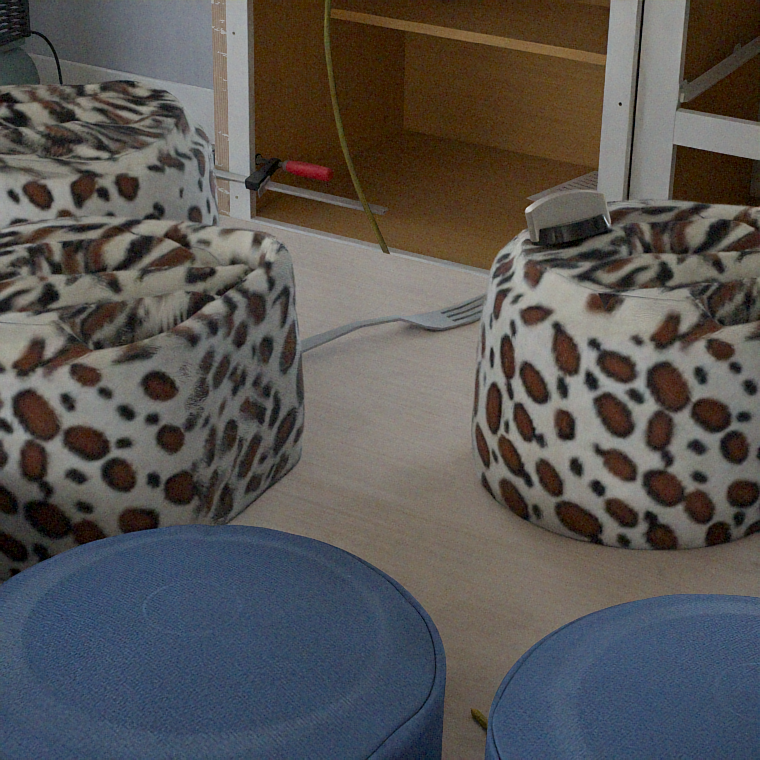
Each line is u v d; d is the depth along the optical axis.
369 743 0.651
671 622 0.707
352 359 1.107
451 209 3.458
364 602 0.719
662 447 0.887
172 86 4.202
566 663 0.688
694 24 2.941
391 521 0.938
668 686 0.659
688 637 0.691
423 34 3.759
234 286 0.921
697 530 0.911
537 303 0.905
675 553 0.915
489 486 0.961
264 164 3.425
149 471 0.867
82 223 0.968
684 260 0.920
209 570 0.723
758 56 3.266
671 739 0.634
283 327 0.932
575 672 0.680
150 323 0.876
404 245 3.296
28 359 0.835
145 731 0.643
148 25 4.189
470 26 3.392
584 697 0.664
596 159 3.668
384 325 1.151
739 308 0.898
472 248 3.288
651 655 0.680
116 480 0.860
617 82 2.914
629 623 0.711
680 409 0.878
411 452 1.004
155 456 0.865
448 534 0.928
